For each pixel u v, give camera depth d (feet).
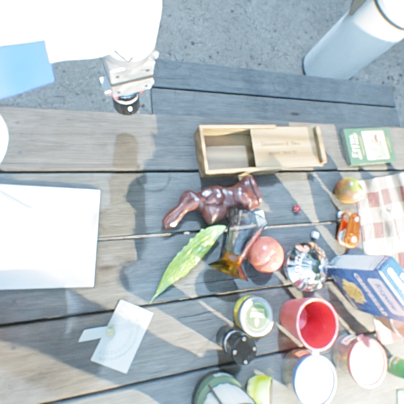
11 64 0.500
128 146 2.212
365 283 2.172
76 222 1.961
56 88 4.560
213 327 2.135
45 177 2.000
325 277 2.300
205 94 3.665
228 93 3.791
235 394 1.731
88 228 1.991
